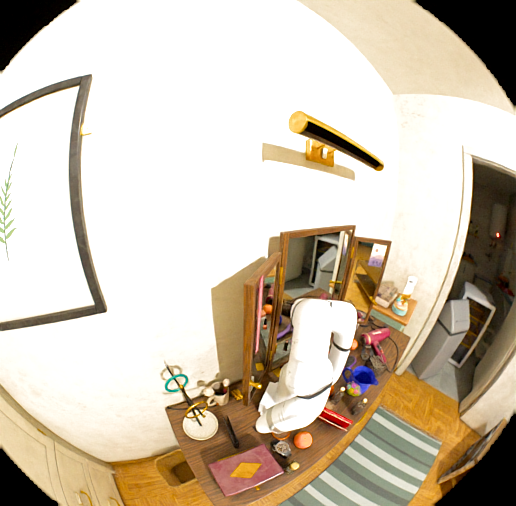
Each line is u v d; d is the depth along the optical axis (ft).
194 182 1.223
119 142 0.850
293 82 1.286
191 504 1.166
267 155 1.451
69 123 0.566
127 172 0.955
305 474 1.902
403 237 3.744
